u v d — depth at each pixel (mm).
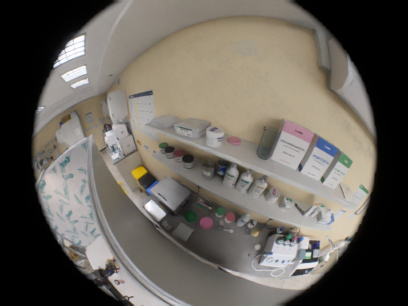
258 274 285
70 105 873
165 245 317
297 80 243
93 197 108
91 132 2307
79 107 1422
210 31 300
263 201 513
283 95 325
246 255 494
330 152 183
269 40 201
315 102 228
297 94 277
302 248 256
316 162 246
